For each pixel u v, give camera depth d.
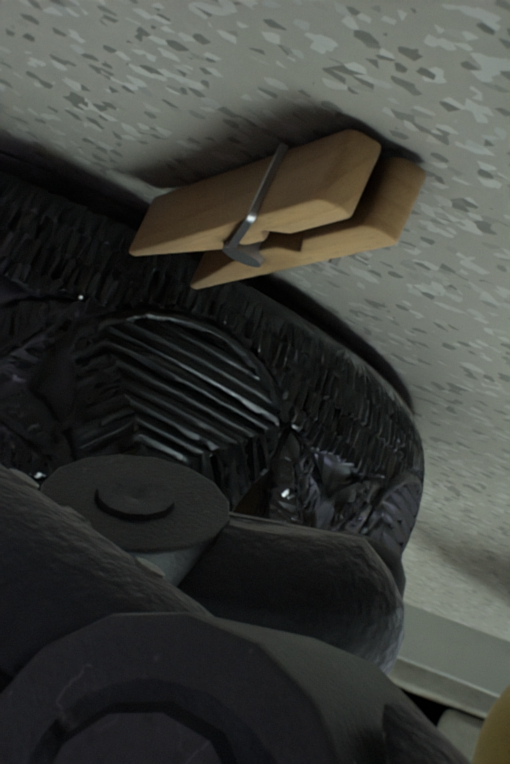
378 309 0.320
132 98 0.272
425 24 0.208
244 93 0.251
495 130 0.227
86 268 0.311
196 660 0.107
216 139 0.274
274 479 0.321
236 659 0.106
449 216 0.262
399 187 0.244
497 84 0.215
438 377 0.345
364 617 0.160
